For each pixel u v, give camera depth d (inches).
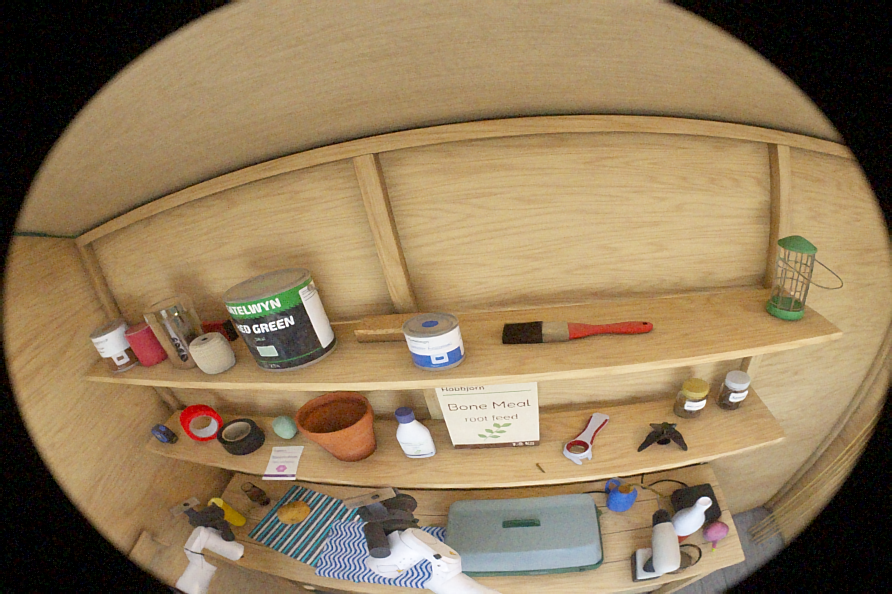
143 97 10.25
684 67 12.19
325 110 17.14
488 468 26.93
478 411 26.68
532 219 24.56
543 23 10.00
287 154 22.72
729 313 21.36
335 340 25.25
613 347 20.27
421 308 29.03
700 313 22.10
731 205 21.96
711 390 31.40
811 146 16.57
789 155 17.60
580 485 38.34
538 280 26.95
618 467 24.45
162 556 26.06
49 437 19.70
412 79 14.92
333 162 23.32
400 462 28.71
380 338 24.72
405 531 20.62
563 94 17.12
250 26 7.97
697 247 24.16
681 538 24.15
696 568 22.25
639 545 27.81
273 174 22.69
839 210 19.80
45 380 21.43
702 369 30.08
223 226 26.43
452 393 25.92
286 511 35.57
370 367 22.01
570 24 9.90
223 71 10.68
